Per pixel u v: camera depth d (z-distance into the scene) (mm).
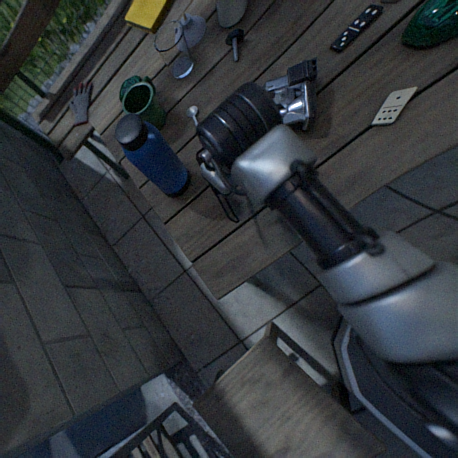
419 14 506
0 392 554
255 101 276
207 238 632
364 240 236
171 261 1459
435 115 491
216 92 668
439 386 223
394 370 241
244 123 281
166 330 1406
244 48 650
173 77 732
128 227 1614
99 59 1284
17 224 1031
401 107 500
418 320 225
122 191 1667
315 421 729
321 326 1121
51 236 1165
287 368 773
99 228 1711
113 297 1209
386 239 241
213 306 1330
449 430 219
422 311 223
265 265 569
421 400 224
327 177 538
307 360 1128
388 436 1010
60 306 887
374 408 828
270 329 1054
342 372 928
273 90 560
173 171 580
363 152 517
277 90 559
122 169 1581
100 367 833
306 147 271
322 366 1102
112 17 1280
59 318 843
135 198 1617
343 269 250
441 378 225
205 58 696
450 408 217
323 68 568
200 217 646
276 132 278
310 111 515
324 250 268
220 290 603
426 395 223
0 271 795
